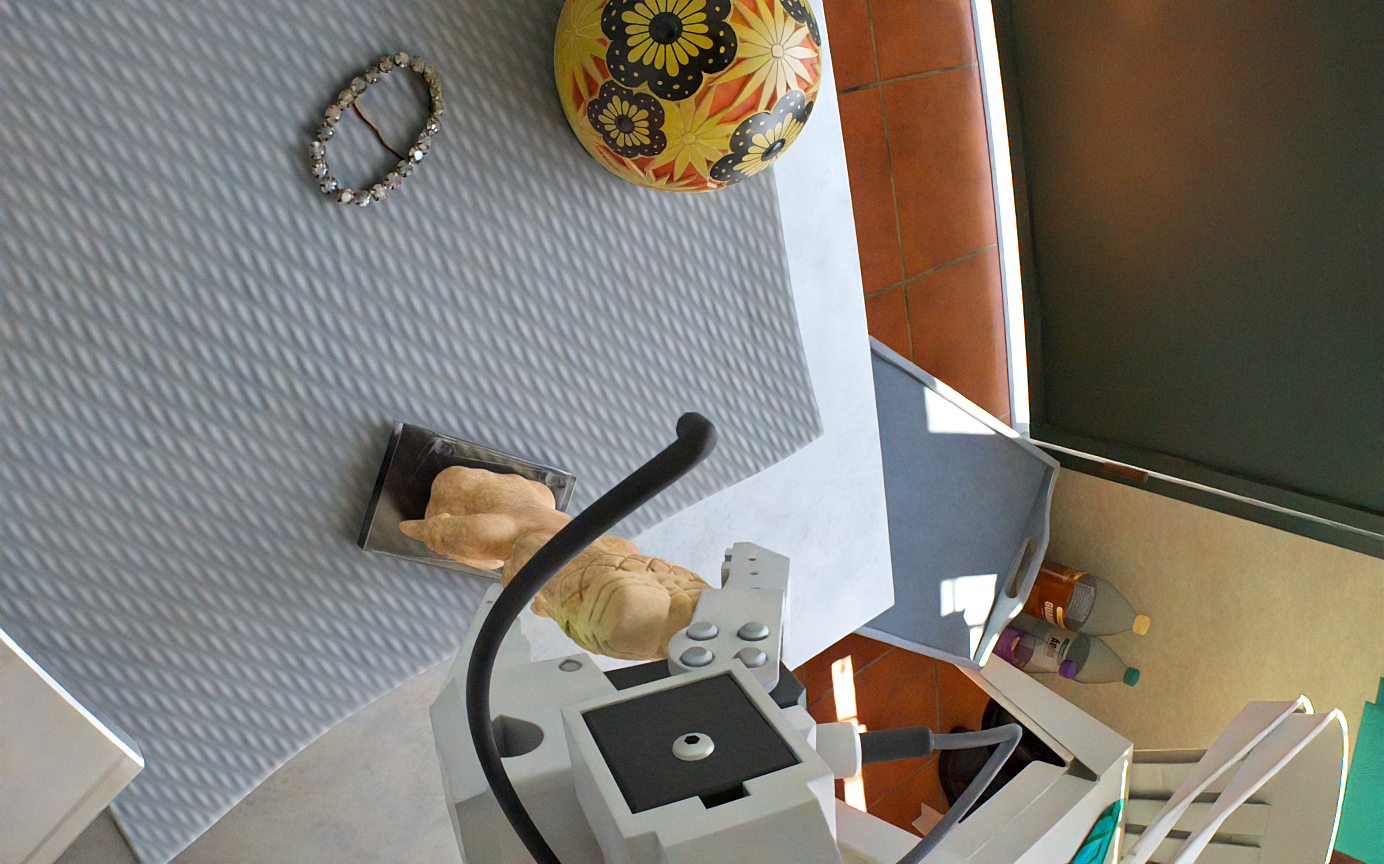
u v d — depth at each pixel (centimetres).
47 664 26.6
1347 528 138.2
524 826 16.1
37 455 26.1
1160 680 176.7
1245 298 142.3
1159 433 163.2
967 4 161.3
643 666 21.4
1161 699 177.7
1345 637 142.3
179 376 28.3
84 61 24.8
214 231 28.1
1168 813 117.7
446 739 19.2
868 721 180.4
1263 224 135.7
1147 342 159.5
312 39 28.5
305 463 31.1
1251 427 148.3
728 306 39.4
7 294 24.8
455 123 31.8
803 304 41.8
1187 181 143.6
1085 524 180.7
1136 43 141.7
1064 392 176.8
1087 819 137.9
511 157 33.1
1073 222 163.3
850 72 149.0
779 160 39.7
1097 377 170.0
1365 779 133.5
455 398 33.7
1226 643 162.4
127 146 26.0
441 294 32.7
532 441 35.7
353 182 30.3
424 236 32.0
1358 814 135.8
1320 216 127.7
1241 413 149.1
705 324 39.0
